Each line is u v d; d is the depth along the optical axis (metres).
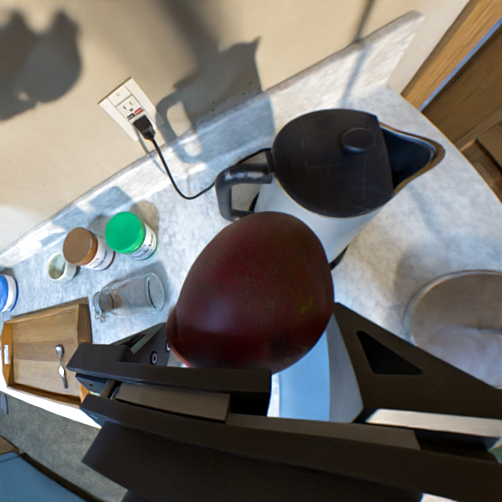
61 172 0.401
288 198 0.088
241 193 0.234
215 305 0.054
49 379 0.643
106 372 0.078
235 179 0.137
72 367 0.096
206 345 0.060
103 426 0.063
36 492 1.306
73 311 0.591
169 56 0.129
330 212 0.053
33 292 0.783
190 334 0.069
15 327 0.850
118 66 0.166
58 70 0.185
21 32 0.133
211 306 0.055
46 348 0.674
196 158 0.281
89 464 0.053
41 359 0.690
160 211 0.390
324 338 0.106
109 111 0.240
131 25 0.105
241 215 0.204
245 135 0.185
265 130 0.155
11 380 0.812
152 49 0.128
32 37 0.140
